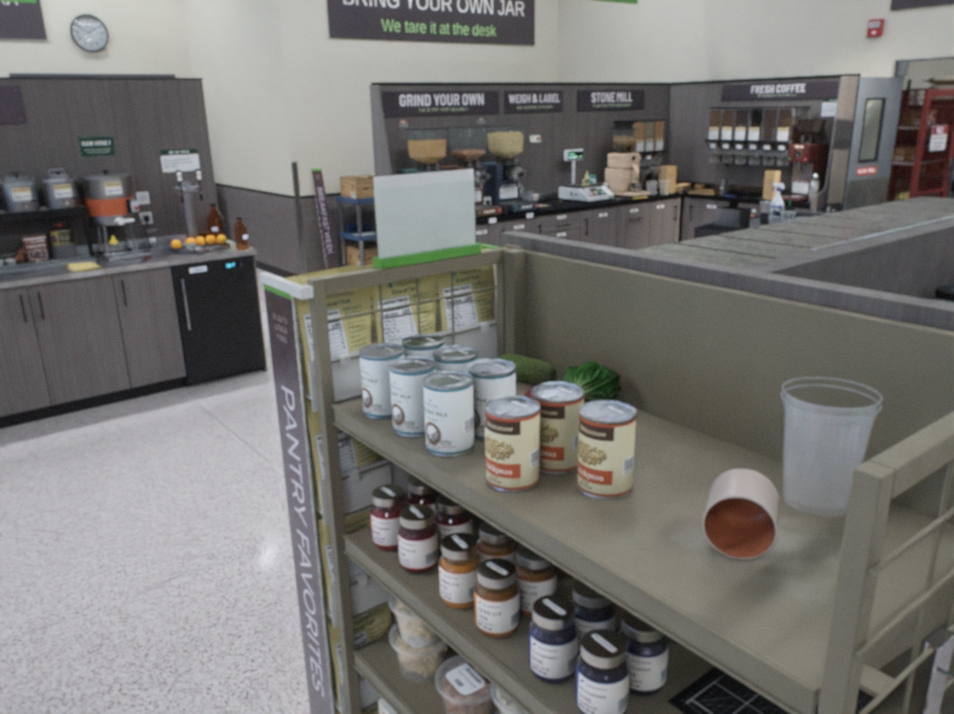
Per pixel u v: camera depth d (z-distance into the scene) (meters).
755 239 1.720
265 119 8.190
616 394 1.335
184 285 5.035
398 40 8.283
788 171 7.507
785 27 7.295
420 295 1.490
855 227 1.849
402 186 1.353
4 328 4.463
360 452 1.471
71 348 4.710
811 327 1.059
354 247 8.157
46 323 4.592
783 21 7.298
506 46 9.168
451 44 8.698
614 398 1.324
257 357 5.471
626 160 7.623
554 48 9.622
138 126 5.228
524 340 1.552
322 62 7.820
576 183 7.615
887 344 0.981
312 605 1.548
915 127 7.895
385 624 1.634
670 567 0.856
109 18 8.920
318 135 7.978
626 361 1.348
